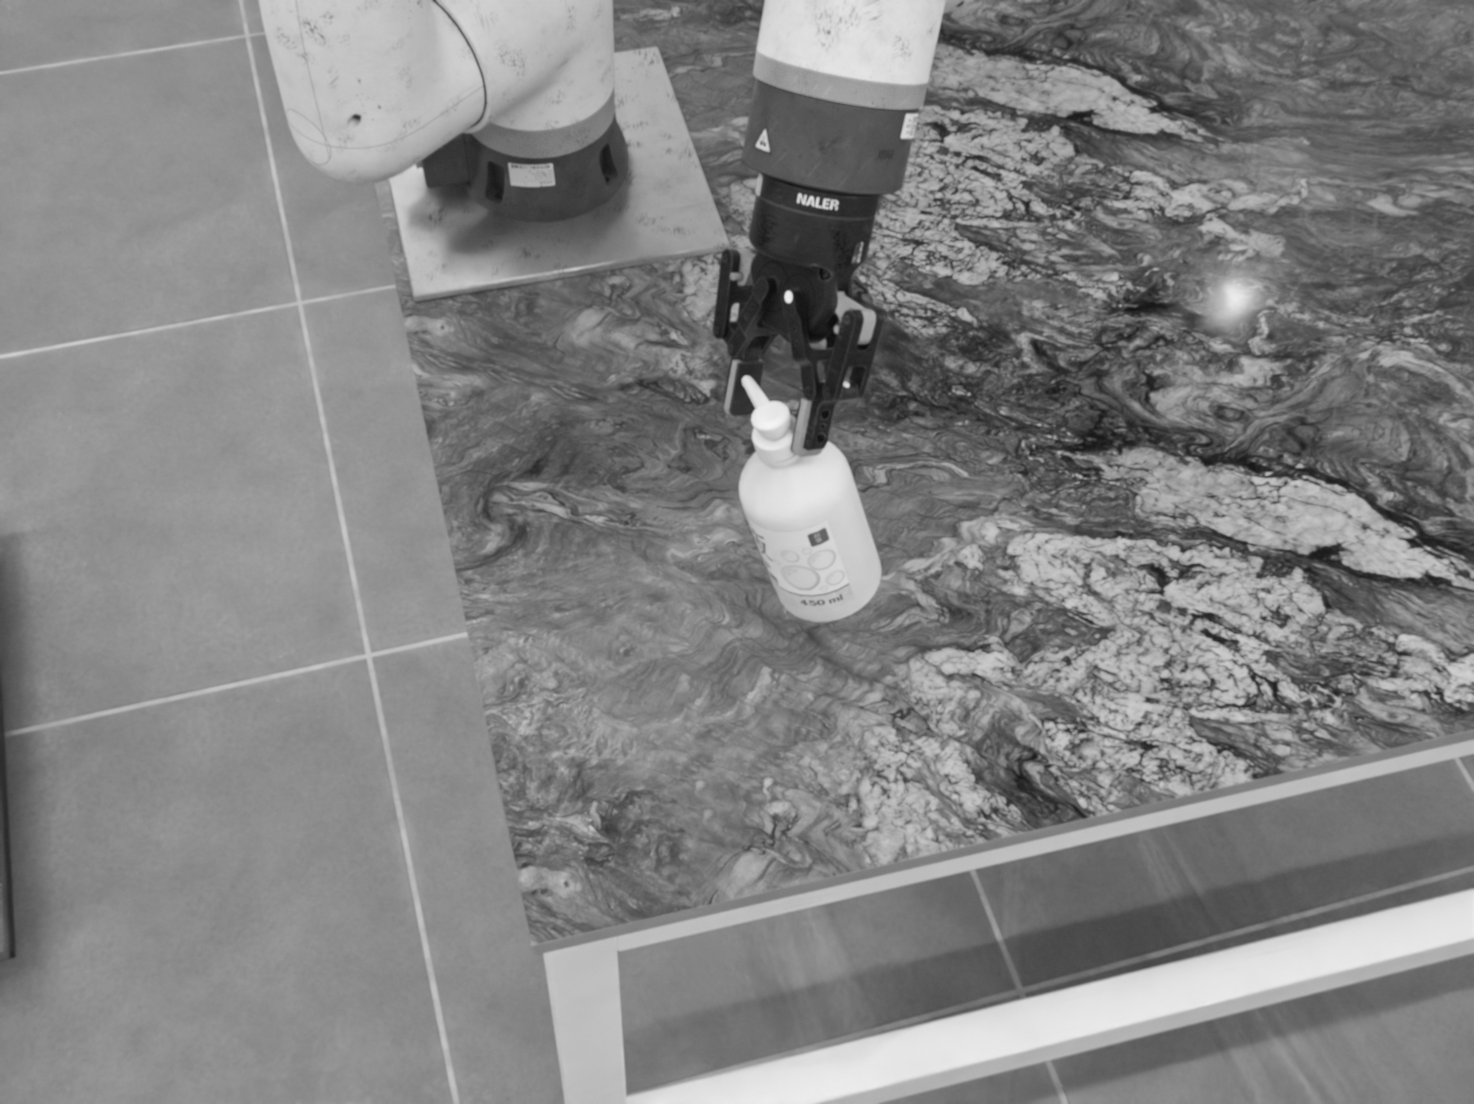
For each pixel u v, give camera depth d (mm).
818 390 1094
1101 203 1621
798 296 1090
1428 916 1761
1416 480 1437
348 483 2329
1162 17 1785
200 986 1916
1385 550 1394
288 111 1351
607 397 1466
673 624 1334
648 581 1357
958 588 1361
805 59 1013
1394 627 1351
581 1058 1394
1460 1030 1926
